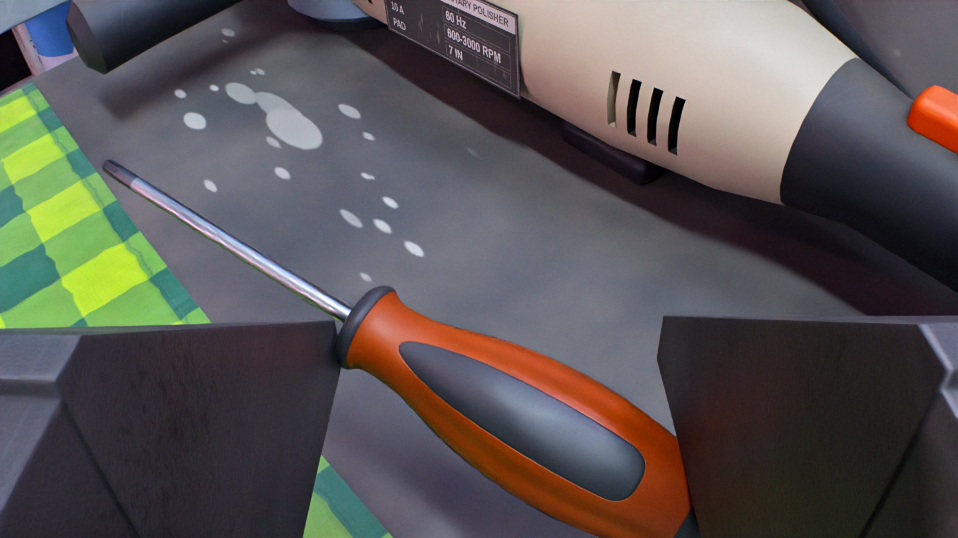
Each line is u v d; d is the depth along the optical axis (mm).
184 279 261
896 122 194
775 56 208
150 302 253
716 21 216
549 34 249
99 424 54
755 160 218
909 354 52
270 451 98
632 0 229
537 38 253
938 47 294
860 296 237
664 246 259
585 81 245
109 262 269
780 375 79
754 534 86
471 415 125
